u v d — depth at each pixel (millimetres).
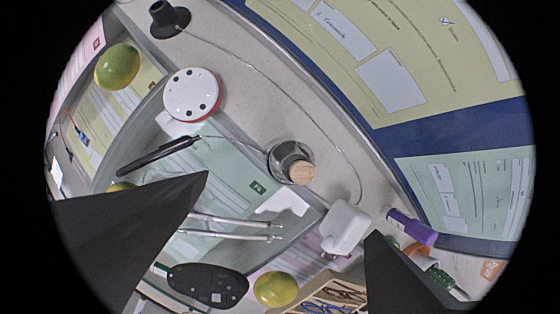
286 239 247
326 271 238
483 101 74
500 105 63
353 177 225
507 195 90
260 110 191
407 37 85
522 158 60
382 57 113
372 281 63
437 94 103
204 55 167
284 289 184
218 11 157
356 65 135
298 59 169
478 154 104
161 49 153
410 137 157
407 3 63
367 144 199
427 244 152
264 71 183
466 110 91
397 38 91
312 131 205
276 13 131
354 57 130
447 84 90
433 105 112
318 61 158
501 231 112
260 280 197
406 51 95
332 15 106
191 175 58
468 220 162
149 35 144
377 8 80
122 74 116
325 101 189
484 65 56
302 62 170
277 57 183
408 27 78
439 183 167
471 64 64
